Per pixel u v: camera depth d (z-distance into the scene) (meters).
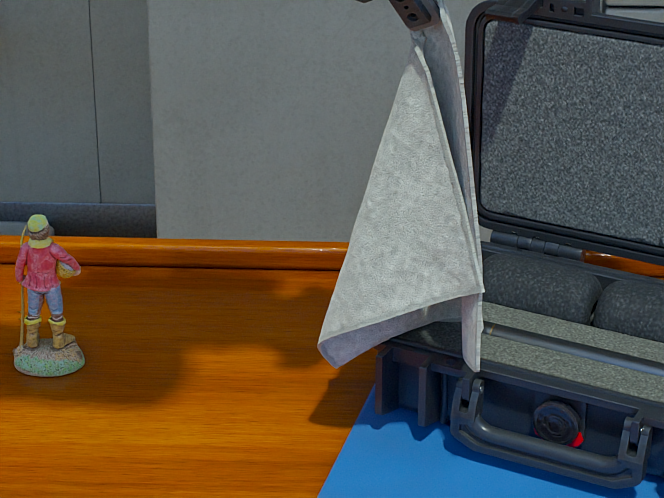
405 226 1.044
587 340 1.145
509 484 1.091
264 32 2.308
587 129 1.203
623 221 1.221
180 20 2.305
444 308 1.153
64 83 2.948
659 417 1.049
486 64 1.219
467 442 1.107
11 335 1.278
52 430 1.156
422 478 1.097
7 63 2.936
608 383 1.093
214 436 1.150
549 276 1.188
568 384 1.085
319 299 1.332
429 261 1.043
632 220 1.217
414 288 1.050
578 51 1.181
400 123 1.036
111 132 2.984
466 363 1.109
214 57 2.326
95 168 3.015
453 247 1.031
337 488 1.087
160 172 2.404
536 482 1.094
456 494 1.081
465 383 1.093
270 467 1.115
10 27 2.907
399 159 1.039
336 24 2.299
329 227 2.431
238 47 2.319
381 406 1.132
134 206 3.042
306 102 2.350
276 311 1.314
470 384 1.094
